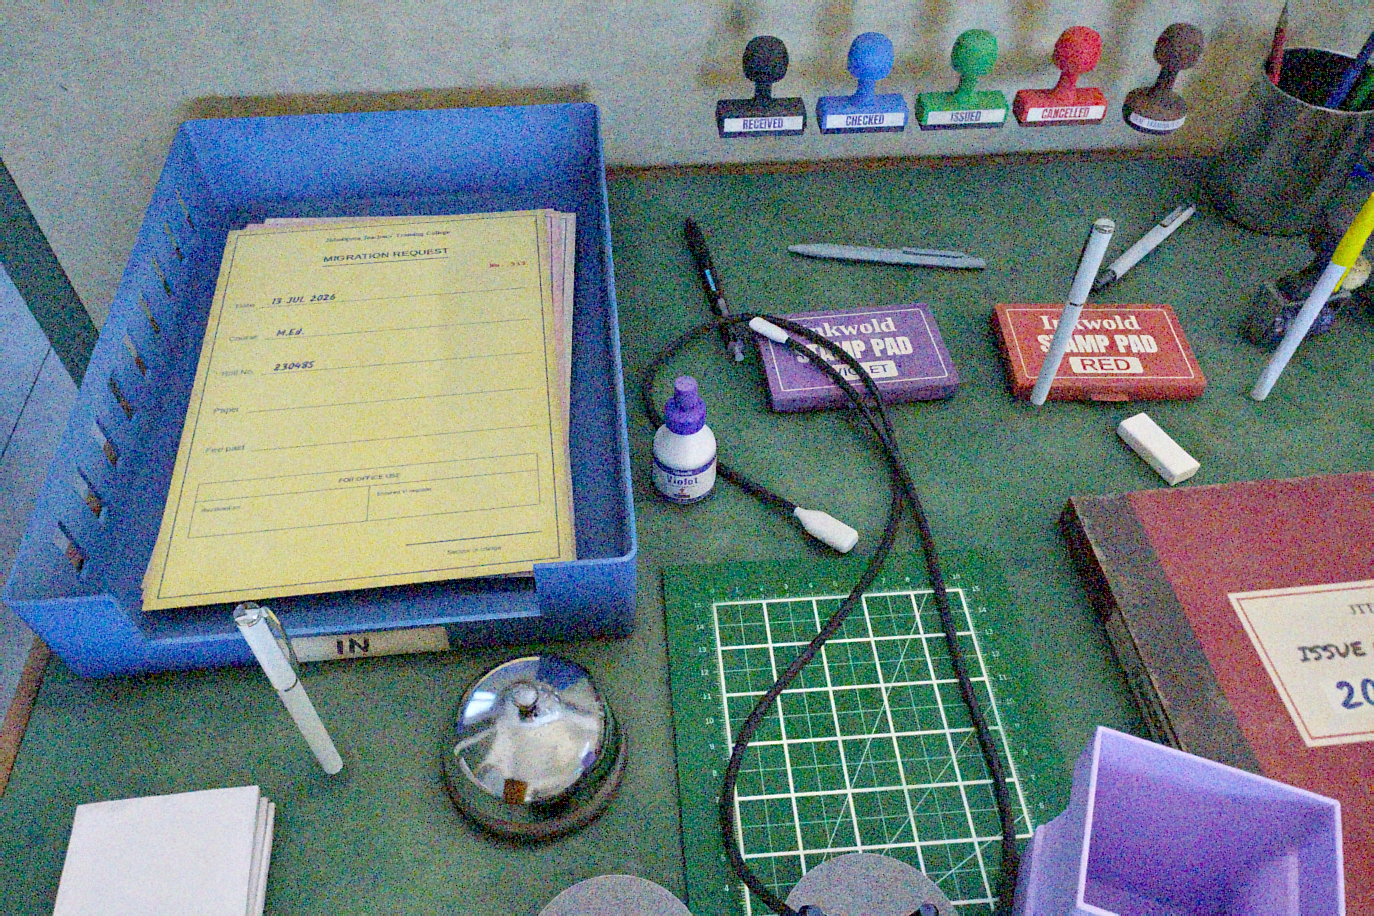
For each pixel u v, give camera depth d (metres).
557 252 0.696
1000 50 0.745
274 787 0.475
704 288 0.698
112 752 0.485
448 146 0.723
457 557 0.537
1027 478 0.596
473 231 0.708
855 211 0.754
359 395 0.609
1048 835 0.426
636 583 0.548
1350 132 0.675
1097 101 0.685
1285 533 0.545
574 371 0.642
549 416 0.600
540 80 0.735
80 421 0.529
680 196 0.763
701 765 0.480
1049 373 0.599
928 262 0.709
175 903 0.418
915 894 0.419
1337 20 0.747
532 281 0.676
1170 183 0.779
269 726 0.494
